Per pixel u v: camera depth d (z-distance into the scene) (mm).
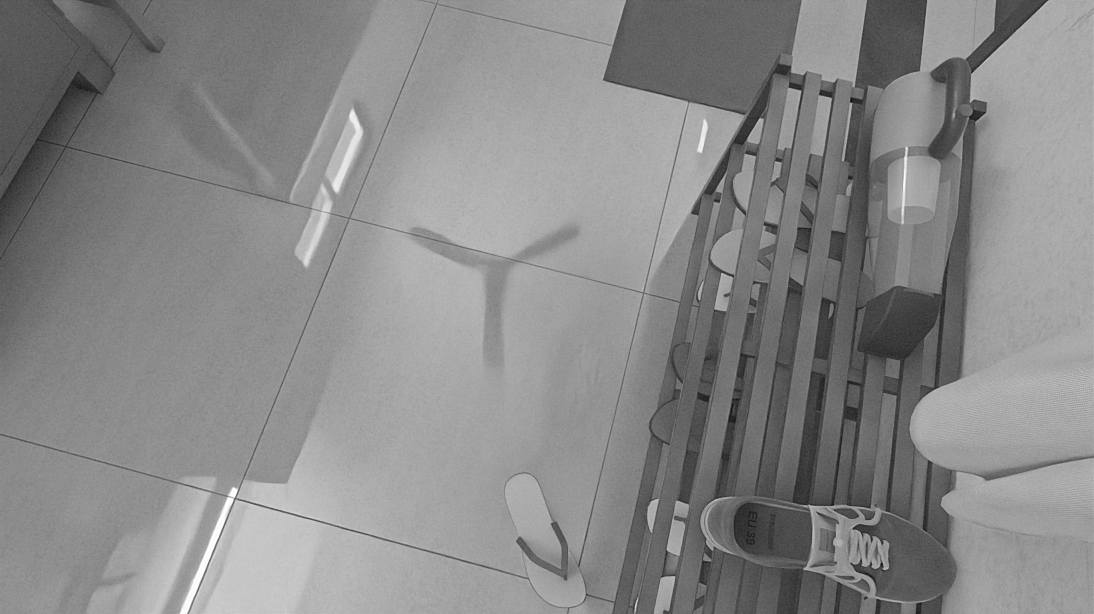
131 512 1151
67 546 1131
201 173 1360
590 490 1192
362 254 1318
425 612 1119
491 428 1220
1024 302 727
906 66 1513
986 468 580
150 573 1122
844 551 638
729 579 707
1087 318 632
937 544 685
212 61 1446
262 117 1407
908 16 1559
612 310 1301
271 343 1254
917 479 840
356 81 1444
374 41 1478
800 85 923
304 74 1444
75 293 1271
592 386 1252
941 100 782
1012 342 730
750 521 707
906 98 799
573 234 1349
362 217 1343
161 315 1263
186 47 1455
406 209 1352
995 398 526
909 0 1574
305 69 1448
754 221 842
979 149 902
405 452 1201
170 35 1463
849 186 1325
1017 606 623
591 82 1466
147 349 1242
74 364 1228
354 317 1276
